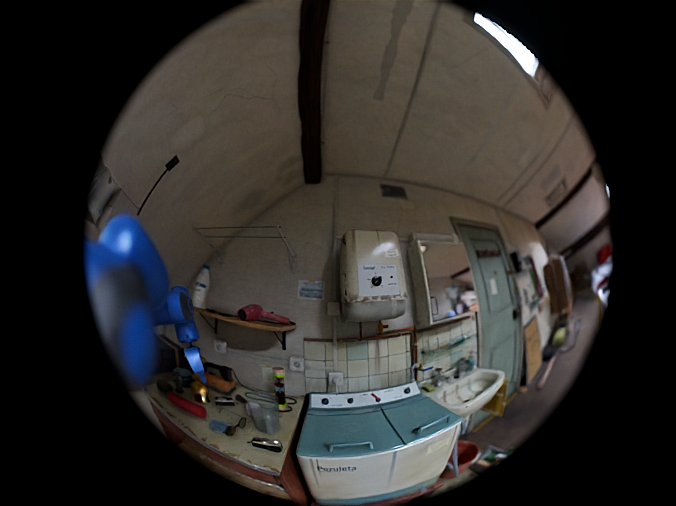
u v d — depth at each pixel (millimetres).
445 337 726
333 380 546
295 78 439
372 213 1098
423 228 1094
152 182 221
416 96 605
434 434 155
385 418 318
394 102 675
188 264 623
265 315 593
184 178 378
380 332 656
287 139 752
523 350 590
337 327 733
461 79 374
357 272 608
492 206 1487
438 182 1305
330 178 1234
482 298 868
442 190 1374
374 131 898
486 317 794
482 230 1209
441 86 484
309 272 854
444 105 611
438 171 1181
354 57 398
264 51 197
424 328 751
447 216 1202
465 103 534
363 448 159
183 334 212
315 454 125
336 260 906
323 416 347
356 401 450
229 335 609
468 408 238
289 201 1076
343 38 270
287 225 980
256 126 532
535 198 1110
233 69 191
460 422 162
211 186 546
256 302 732
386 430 240
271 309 730
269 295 763
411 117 761
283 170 913
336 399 457
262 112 493
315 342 677
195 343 509
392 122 819
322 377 588
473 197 1428
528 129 390
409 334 735
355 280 594
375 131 897
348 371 618
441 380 580
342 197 1141
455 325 763
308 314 747
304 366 604
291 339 672
